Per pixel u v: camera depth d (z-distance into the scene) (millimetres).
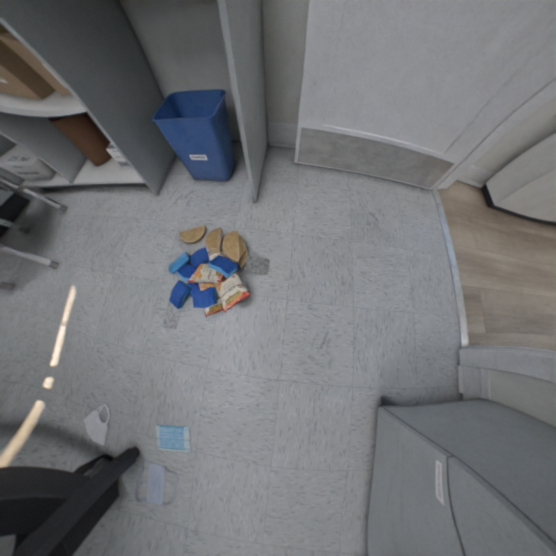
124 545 442
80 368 624
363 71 541
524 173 698
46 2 344
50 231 850
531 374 391
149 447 549
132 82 589
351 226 867
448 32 375
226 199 909
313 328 713
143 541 444
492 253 838
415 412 471
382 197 931
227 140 804
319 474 541
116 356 654
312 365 668
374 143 786
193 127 639
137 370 642
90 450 521
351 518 479
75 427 543
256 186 855
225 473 537
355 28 427
